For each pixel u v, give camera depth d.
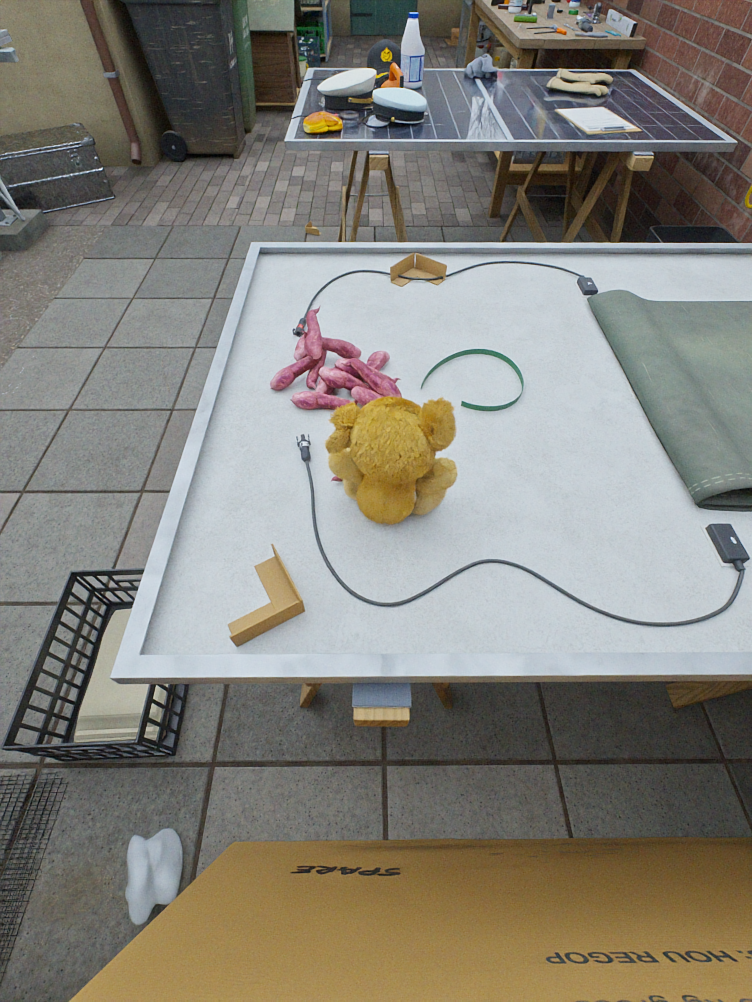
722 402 0.856
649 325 0.944
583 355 0.955
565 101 1.997
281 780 1.153
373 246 1.187
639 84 2.174
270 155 3.797
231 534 0.688
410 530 0.694
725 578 0.648
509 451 0.792
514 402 0.861
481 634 0.598
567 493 0.738
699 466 0.725
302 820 1.104
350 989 0.500
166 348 2.228
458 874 0.846
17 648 1.349
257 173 3.560
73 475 1.742
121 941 0.977
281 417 0.840
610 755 1.190
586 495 0.736
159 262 2.720
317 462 0.775
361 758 1.183
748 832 1.094
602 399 0.873
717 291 1.108
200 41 3.129
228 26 3.243
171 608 0.618
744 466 0.711
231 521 0.702
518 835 1.089
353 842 1.049
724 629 0.604
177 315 2.389
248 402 0.863
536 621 0.609
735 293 1.103
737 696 1.278
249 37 3.877
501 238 2.876
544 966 0.542
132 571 1.243
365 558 0.665
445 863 0.907
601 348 0.969
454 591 0.635
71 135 3.023
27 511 1.643
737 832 1.094
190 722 1.233
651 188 2.390
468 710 1.253
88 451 1.816
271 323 1.018
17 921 0.995
